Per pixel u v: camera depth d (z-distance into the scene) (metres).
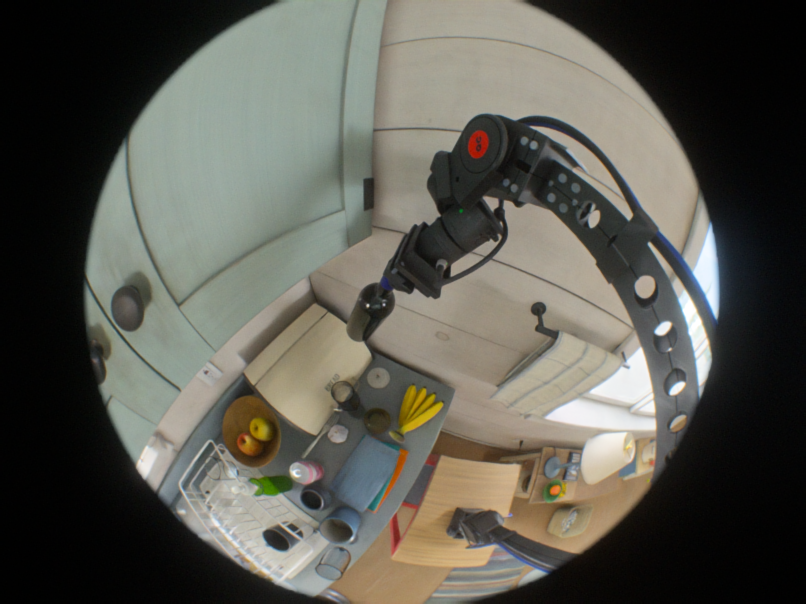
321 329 0.506
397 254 0.227
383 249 0.379
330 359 0.469
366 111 0.172
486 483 0.289
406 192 0.281
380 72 0.142
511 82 0.091
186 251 0.073
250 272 0.143
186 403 0.183
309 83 0.085
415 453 0.381
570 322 0.252
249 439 0.260
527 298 0.282
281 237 0.166
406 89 0.158
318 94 0.105
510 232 0.238
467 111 0.155
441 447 0.993
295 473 0.225
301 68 0.062
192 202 0.064
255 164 0.103
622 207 0.101
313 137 0.142
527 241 0.231
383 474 0.315
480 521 0.130
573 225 0.067
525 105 0.108
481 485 0.287
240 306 0.141
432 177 0.195
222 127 0.050
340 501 0.238
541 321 0.248
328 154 0.175
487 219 0.151
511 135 0.073
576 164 0.059
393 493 0.279
